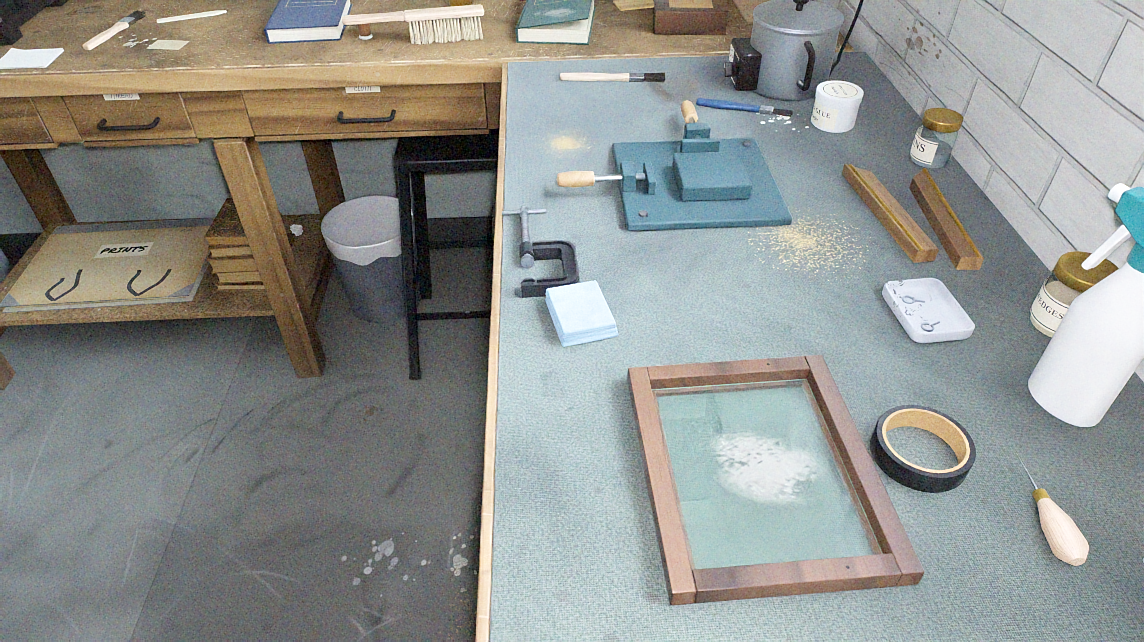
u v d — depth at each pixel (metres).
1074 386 0.771
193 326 2.286
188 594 1.639
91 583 1.660
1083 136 0.928
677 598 0.646
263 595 1.635
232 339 2.241
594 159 1.220
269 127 1.611
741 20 1.660
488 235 2.577
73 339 2.249
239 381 2.113
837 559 0.661
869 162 1.204
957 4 1.194
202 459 1.911
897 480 0.745
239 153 1.651
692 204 1.094
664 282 0.984
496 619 0.647
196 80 1.512
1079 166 0.937
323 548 1.719
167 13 1.730
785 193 1.139
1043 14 0.992
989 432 0.793
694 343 0.898
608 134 1.282
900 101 1.362
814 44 1.298
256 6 1.757
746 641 0.630
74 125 1.588
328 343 2.224
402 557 1.700
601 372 0.864
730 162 1.134
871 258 1.018
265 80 1.518
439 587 1.644
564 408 0.824
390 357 2.178
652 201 1.101
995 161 1.110
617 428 0.802
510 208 1.117
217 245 2.038
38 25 1.683
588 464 0.767
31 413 2.032
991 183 1.122
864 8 1.532
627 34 1.608
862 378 0.853
